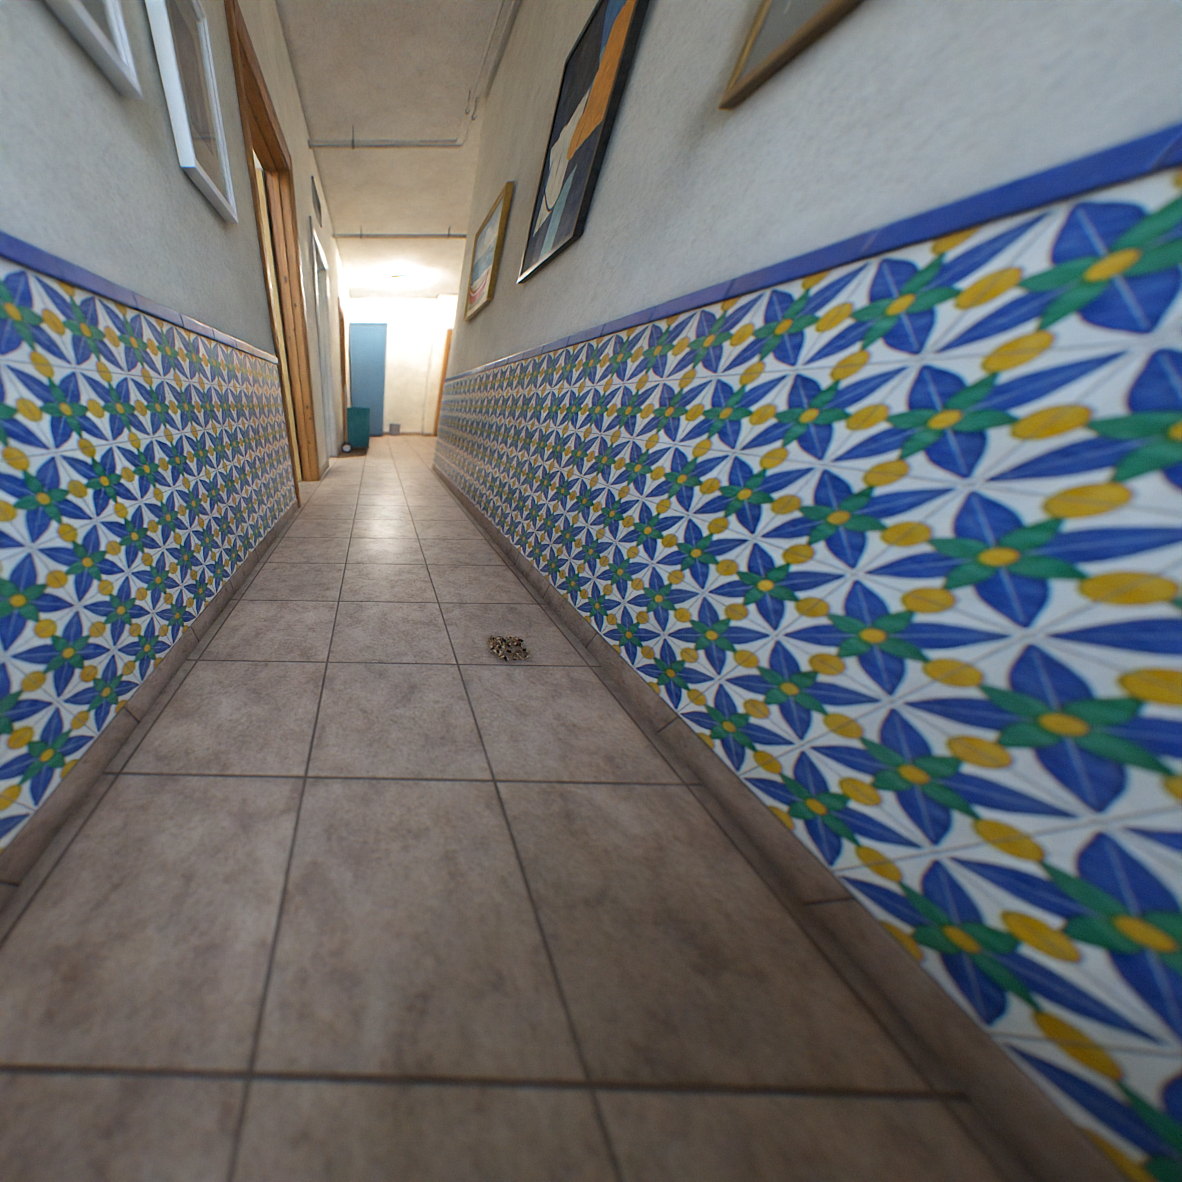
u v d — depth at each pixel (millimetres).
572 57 1054
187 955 422
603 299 933
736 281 572
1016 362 324
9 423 456
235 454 1199
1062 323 303
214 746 678
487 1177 302
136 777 621
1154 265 267
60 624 538
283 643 970
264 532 1541
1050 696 304
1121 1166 272
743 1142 317
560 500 1109
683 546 667
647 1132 321
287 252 2016
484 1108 331
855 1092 341
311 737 698
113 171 633
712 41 640
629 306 836
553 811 574
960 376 355
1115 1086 274
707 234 641
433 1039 367
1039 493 312
